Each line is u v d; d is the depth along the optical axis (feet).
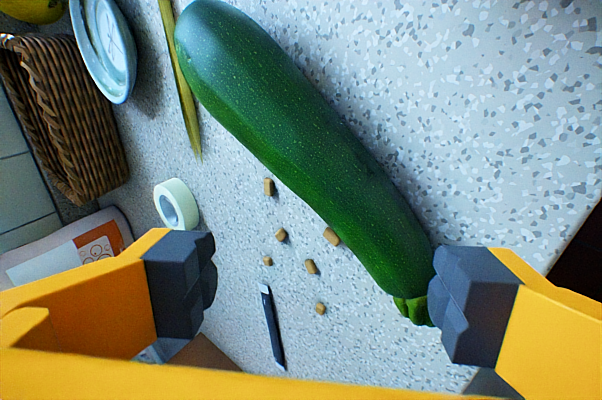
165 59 0.824
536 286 0.171
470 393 2.326
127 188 1.400
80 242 1.413
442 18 0.401
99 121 1.133
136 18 0.834
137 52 0.898
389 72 0.471
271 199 0.774
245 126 0.494
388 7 0.436
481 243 0.486
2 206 1.464
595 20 0.318
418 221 0.541
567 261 2.918
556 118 0.369
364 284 0.686
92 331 0.175
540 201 0.413
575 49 0.336
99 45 0.962
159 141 1.028
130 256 0.197
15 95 1.191
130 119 1.102
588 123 0.353
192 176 0.979
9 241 1.539
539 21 0.345
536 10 0.343
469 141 0.439
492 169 0.434
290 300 0.903
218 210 0.960
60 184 1.292
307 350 0.955
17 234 1.556
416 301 0.489
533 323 0.168
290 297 0.897
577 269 2.892
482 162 0.439
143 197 1.318
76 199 1.168
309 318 0.878
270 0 0.552
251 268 0.972
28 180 1.510
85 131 1.104
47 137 1.319
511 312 0.180
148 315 0.204
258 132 0.487
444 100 0.438
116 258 0.194
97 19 0.911
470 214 0.479
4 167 1.416
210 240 0.240
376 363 0.769
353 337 0.786
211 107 0.514
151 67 0.882
